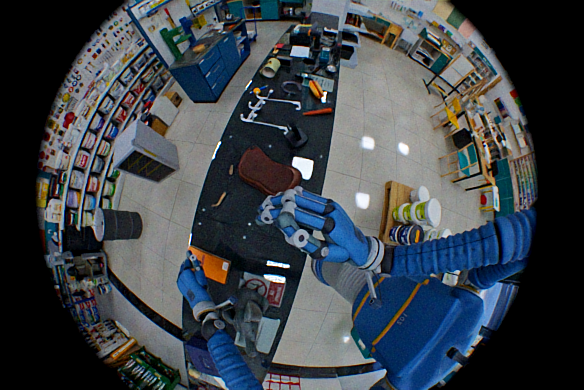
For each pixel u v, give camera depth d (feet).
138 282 4.846
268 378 3.474
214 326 0.925
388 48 8.217
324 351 4.384
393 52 8.104
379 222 5.483
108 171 4.689
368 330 1.456
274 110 2.602
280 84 2.740
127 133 3.288
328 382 3.368
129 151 3.150
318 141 2.478
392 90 6.881
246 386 0.443
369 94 6.704
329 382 3.362
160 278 4.990
